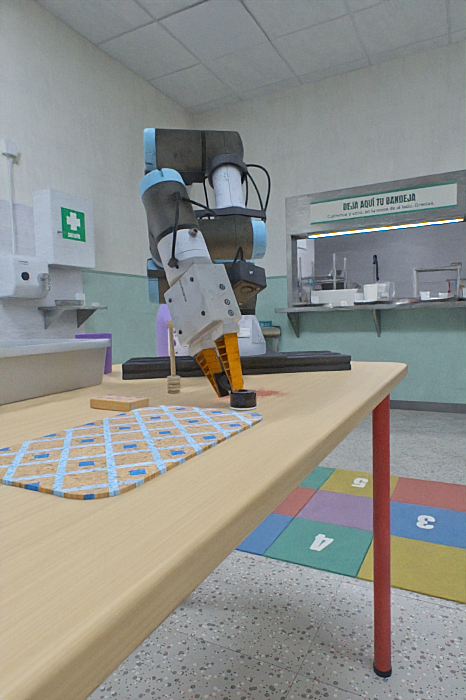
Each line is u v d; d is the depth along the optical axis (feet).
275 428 1.469
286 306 14.019
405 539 5.311
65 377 2.348
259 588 4.480
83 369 2.462
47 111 9.851
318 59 11.989
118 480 0.998
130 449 1.236
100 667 0.538
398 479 7.321
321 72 12.633
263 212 2.370
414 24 10.647
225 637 3.805
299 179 13.532
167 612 0.657
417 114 11.937
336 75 12.815
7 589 0.617
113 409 1.831
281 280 14.031
